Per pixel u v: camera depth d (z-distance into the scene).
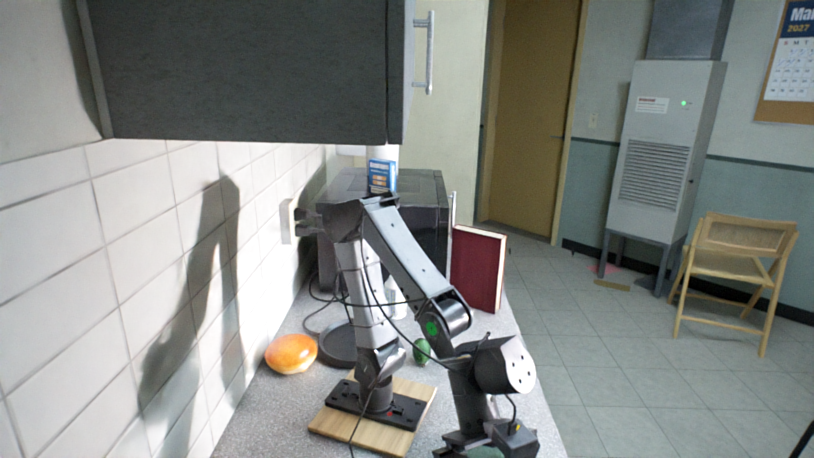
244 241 0.892
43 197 0.409
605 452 1.929
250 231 0.923
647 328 2.870
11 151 0.386
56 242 0.425
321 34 0.458
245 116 0.486
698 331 2.853
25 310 0.394
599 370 2.455
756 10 2.806
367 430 0.811
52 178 0.419
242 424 0.832
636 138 3.122
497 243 1.159
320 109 0.483
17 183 0.383
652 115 3.018
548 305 3.117
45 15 0.418
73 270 0.447
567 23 3.784
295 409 0.871
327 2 0.449
